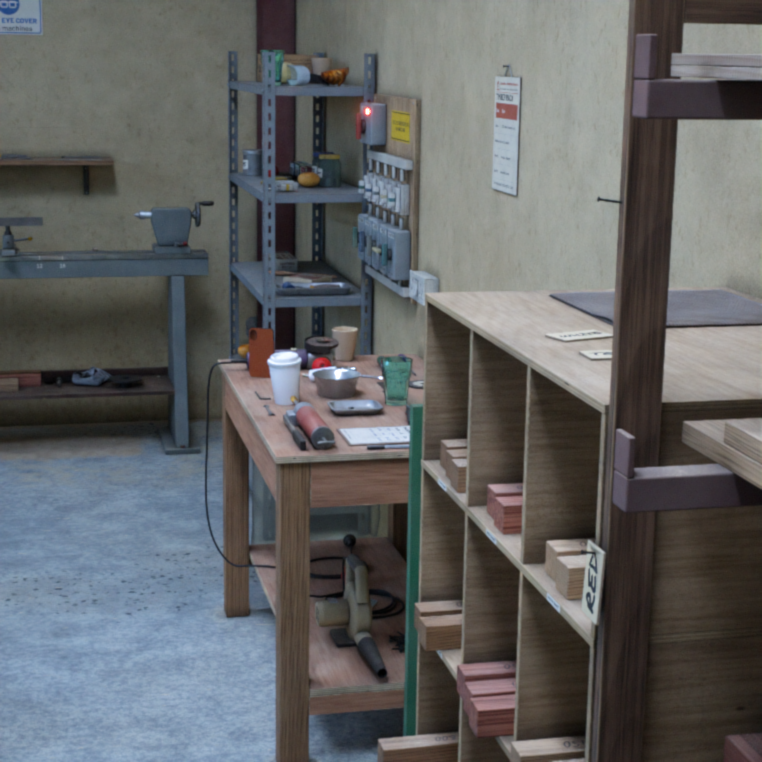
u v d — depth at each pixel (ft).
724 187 8.764
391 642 13.376
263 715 13.516
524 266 12.408
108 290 23.531
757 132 8.343
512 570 7.821
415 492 11.463
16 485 20.495
